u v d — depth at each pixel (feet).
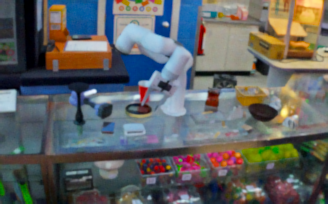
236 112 5.979
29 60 6.676
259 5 16.667
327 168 6.258
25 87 6.458
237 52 16.900
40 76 6.416
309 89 9.176
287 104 7.905
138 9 12.127
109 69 7.049
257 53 9.815
